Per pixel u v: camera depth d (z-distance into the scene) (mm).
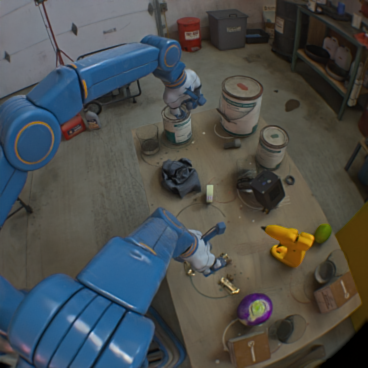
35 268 1382
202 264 477
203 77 2582
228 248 669
